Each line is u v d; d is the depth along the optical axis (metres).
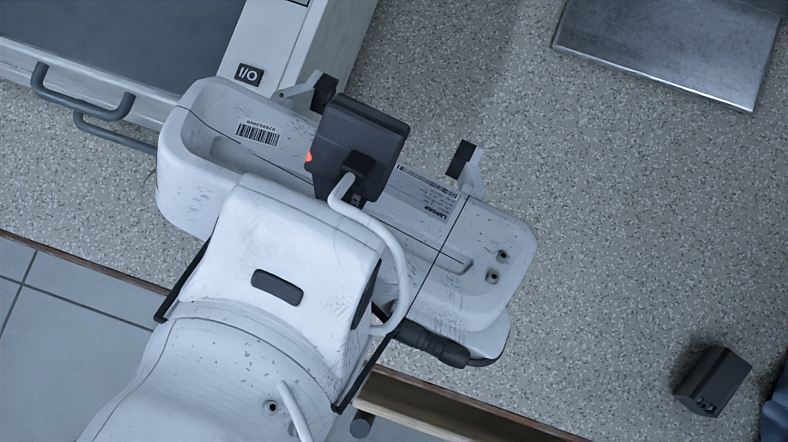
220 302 0.341
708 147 0.874
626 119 0.878
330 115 0.354
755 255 0.856
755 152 0.873
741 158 0.872
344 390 0.362
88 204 0.861
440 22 0.894
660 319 0.846
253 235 0.322
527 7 0.897
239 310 0.338
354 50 0.856
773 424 0.825
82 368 1.573
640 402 0.833
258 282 0.331
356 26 0.822
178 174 0.400
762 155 0.873
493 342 0.409
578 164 0.870
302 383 0.335
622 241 0.858
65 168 0.867
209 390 0.318
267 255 0.325
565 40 0.878
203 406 0.312
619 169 0.870
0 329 1.583
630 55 0.876
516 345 0.841
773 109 0.881
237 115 0.432
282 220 0.317
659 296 0.849
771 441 0.818
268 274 0.328
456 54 0.888
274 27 0.666
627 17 0.882
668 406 0.832
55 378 1.570
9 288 1.595
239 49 0.663
